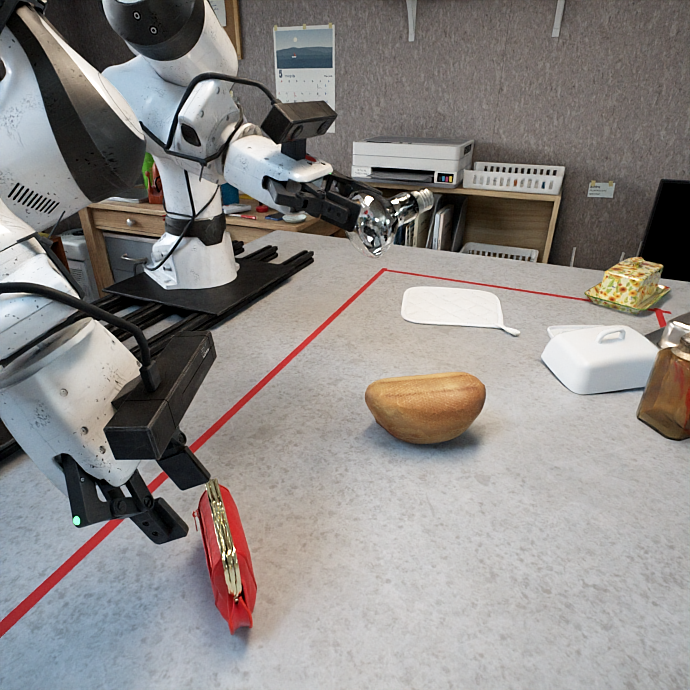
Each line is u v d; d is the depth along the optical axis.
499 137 1.975
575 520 0.516
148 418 0.294
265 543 0.489
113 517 0.335
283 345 0.864
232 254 1.073
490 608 0.429
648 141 1.784
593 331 0.772
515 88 1.881
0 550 0.481
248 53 2.245
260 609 0.427
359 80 2.099
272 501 0.539
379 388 0.606
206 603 0.432
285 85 2.238
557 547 0.486
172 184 0.924
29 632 0.409
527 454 0.609
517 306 1.020
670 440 0.634
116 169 0.356
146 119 0.560
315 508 0.530
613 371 0.717
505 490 0.554
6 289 0.256
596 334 0.764
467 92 1.953
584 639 0.405
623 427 0.658
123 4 0.475
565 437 0.638
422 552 0.480
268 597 0.437
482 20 1.831
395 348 0.855
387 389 0.603
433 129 2.063
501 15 1.801
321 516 0.520
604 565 0.468
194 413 0.684
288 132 0.492
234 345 0.864
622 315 0.981
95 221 2.294
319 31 2.080
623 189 1.879
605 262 2.014
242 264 1.145
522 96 1.883
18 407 0.306
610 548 0.485
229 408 0.694
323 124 0.557
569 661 0.389
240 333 0.906
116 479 0.331
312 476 0.574
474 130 2.001
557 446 0.622
